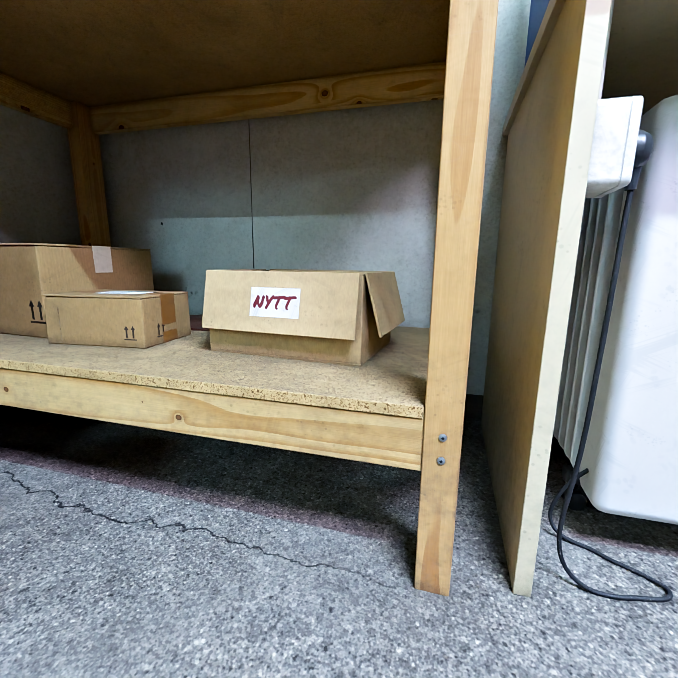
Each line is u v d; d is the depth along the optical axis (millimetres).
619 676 395
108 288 934
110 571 521
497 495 667
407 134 967
